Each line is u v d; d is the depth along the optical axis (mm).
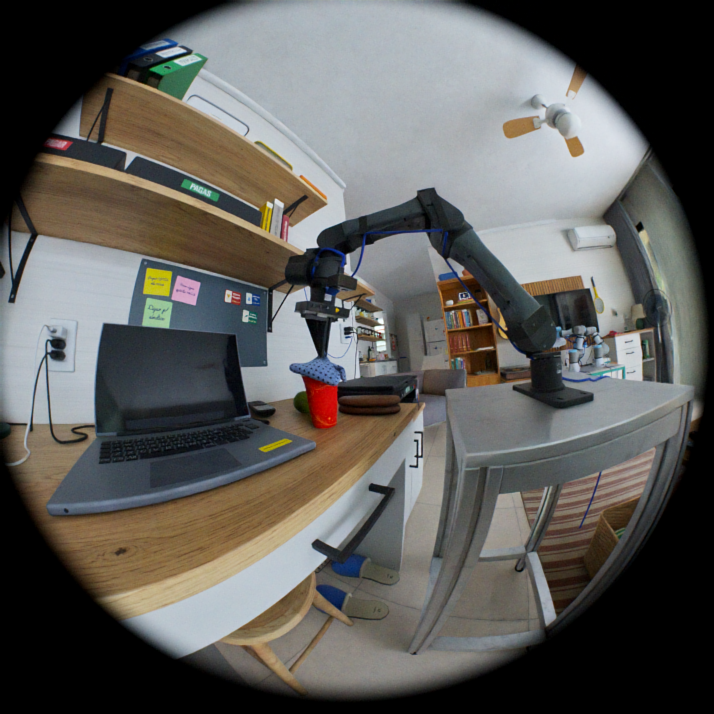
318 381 336
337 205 1289
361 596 282
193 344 334
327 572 400
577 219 1077
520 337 240
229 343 409
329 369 323
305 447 230
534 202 1190
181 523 70
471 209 1603
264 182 528
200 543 59
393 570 381
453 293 2224
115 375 178
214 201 277
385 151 1035
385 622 165
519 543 299
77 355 158
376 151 1039
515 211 1439
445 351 3678
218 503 107
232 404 352
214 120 230
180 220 259
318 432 318
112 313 243
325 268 362
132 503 58
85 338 179
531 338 216
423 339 4281
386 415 395
